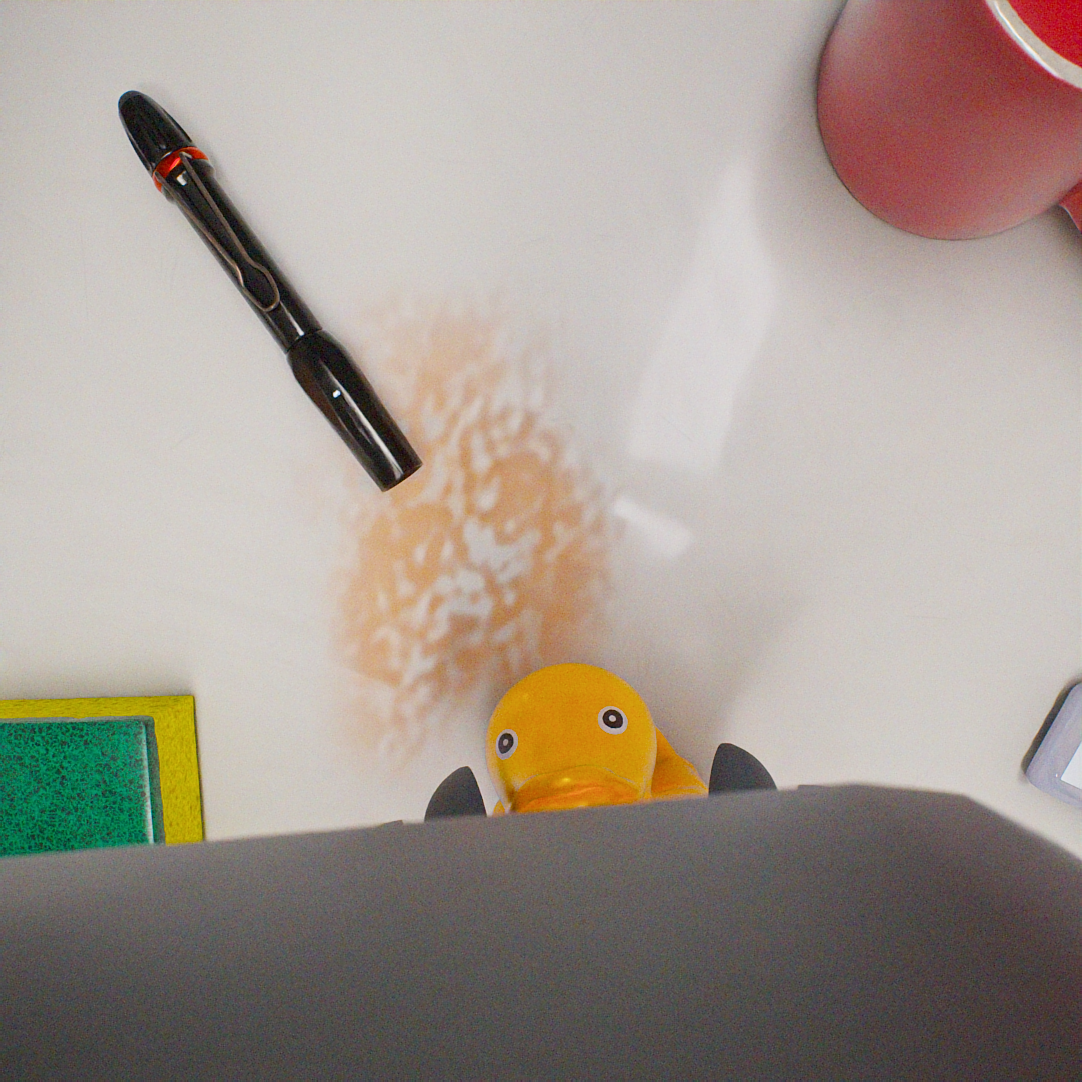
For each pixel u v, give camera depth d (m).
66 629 0.285
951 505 0.272
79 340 0.276
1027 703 0.277
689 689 0.280
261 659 0.284
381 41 0.264
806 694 0.279
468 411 0.274
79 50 0.267
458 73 0.264
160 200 0.271
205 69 0.267
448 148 0.266
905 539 0.273
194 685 0.286
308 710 0.285
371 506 0.278
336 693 0.284
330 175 0.268
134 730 0.254
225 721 0.287
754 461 0.272
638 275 0.268
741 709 0.280
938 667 0.277
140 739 0.254
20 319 0.276
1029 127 0.185
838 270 0.266
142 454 0.279
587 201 0.267
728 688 0.280
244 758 0.288
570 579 0.278
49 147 0.270
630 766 0.213
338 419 0.259
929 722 0.279
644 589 0.278
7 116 0.270
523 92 0.264
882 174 0.240
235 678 0.285
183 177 0.254
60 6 0.266
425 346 0.272
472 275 0.270
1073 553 0.272
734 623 0.278
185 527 0.281
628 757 0.213
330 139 0.267
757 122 0.263
